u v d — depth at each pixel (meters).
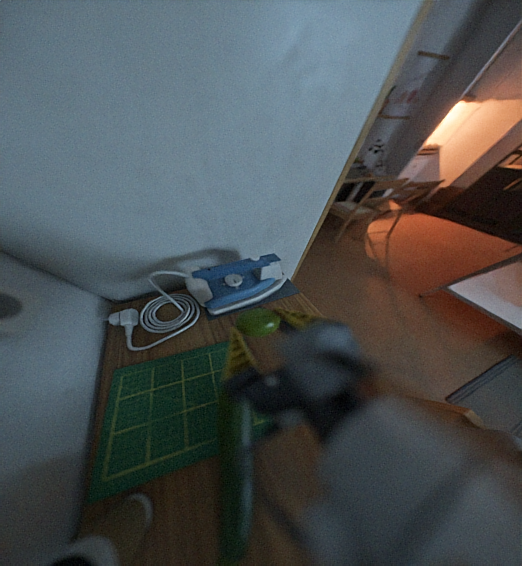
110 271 0.306
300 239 0.429
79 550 0.122
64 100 0.134
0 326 0.155
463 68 1.419
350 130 0.232
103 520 0.148
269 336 0.326
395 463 0.057
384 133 1.905
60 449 0.193
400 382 0.921
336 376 0.075
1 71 0.116
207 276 0.273
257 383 0.123
